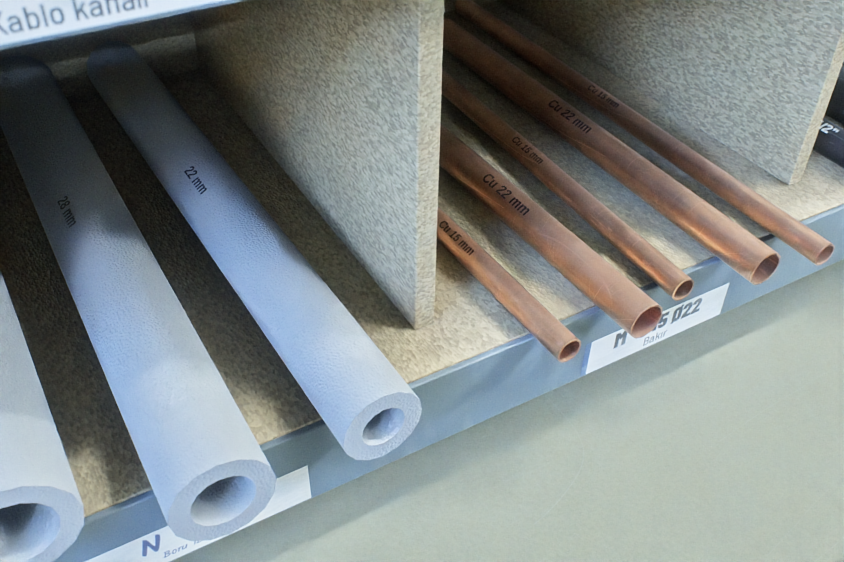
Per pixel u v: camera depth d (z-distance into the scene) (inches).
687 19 23.52
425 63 14.22
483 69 25.93
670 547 18.72
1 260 19.64
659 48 24.79
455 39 27.01
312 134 19.72
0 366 14.65
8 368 14.71
